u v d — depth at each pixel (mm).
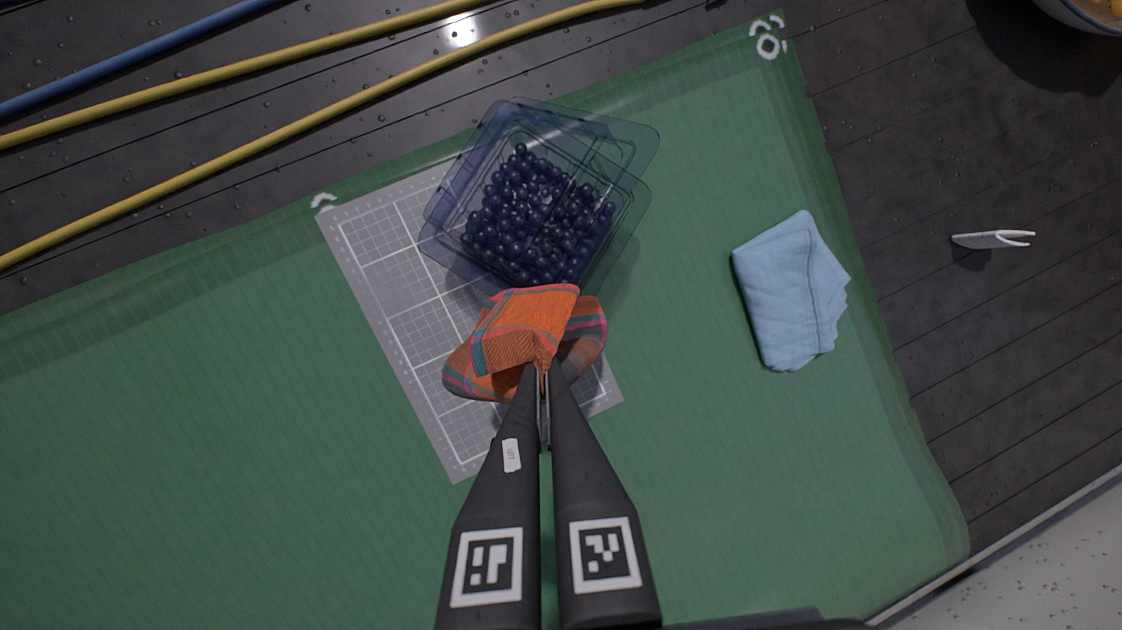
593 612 70
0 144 271
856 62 368
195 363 303
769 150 359
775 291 344
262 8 294
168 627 312
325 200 309
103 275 291
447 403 330
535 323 156
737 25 348
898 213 385
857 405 389
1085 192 416
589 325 277
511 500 90
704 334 362
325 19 302
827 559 379
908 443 398
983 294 405
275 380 312
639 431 359
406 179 314
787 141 361
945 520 387
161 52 287
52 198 284
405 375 323
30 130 272
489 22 319
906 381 399
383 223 313
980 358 410
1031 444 426
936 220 390
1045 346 421
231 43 294
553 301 180
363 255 313
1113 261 428
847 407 388
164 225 295
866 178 377
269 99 300
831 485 388
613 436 355
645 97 339
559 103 330
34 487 292
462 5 310
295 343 312
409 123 315
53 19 276
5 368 285
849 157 373
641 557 80
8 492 290
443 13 309
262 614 322
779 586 372
